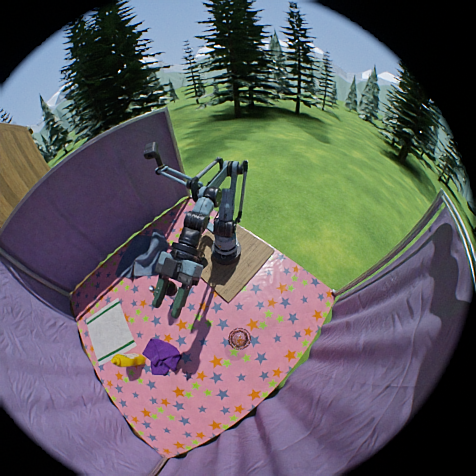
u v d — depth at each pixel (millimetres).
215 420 366
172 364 518
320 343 447
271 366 487
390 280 245
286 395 348
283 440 137
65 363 359
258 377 468
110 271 859
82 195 601
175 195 1096
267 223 1889
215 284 729
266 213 1991
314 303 607
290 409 260
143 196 913
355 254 1438
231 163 532
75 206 597
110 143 556
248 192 2294
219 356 545
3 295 211
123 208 838
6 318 181
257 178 2509
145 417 368
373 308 282
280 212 1975
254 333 584
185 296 319
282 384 880
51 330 430
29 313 337
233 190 574
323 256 1512
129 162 708
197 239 337
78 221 653
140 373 510
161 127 702
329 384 221
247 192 2296
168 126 701
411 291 141
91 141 463
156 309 696
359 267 1333
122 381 478
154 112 582
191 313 671
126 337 617
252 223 1917
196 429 339
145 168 801
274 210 2008
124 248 953
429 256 102
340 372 228
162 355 535
